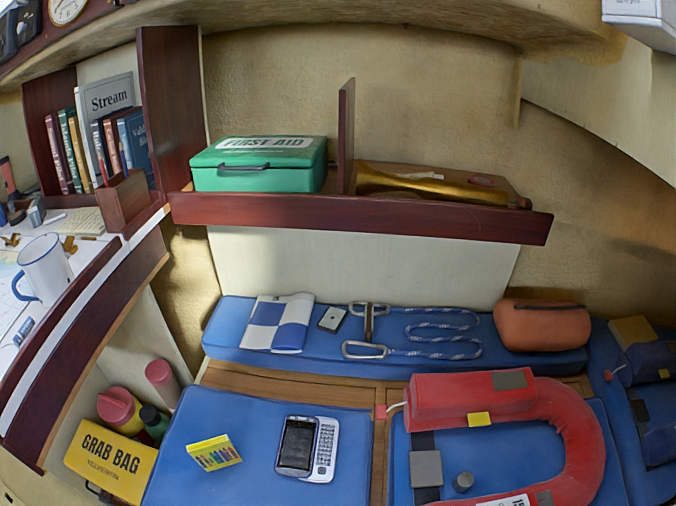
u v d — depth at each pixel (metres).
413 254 0.733
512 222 0.555
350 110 0.588
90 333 0.384
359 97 0.784
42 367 0.276
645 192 0.690
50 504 0.539
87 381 0.712
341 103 0.484
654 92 0.231
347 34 0.698
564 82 0.455
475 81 0.711
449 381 0.519
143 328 0.613
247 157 0.575
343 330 0.751
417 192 0.614
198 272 1.005
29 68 0.388
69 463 0.502
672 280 0.714
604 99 0.347
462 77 0.712
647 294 0.750
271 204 0.583
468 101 0.742
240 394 0.604
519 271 0.857
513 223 0.556
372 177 0.598
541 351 0.677
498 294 0.776
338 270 0.777
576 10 0.280
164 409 0.853
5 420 0.186
